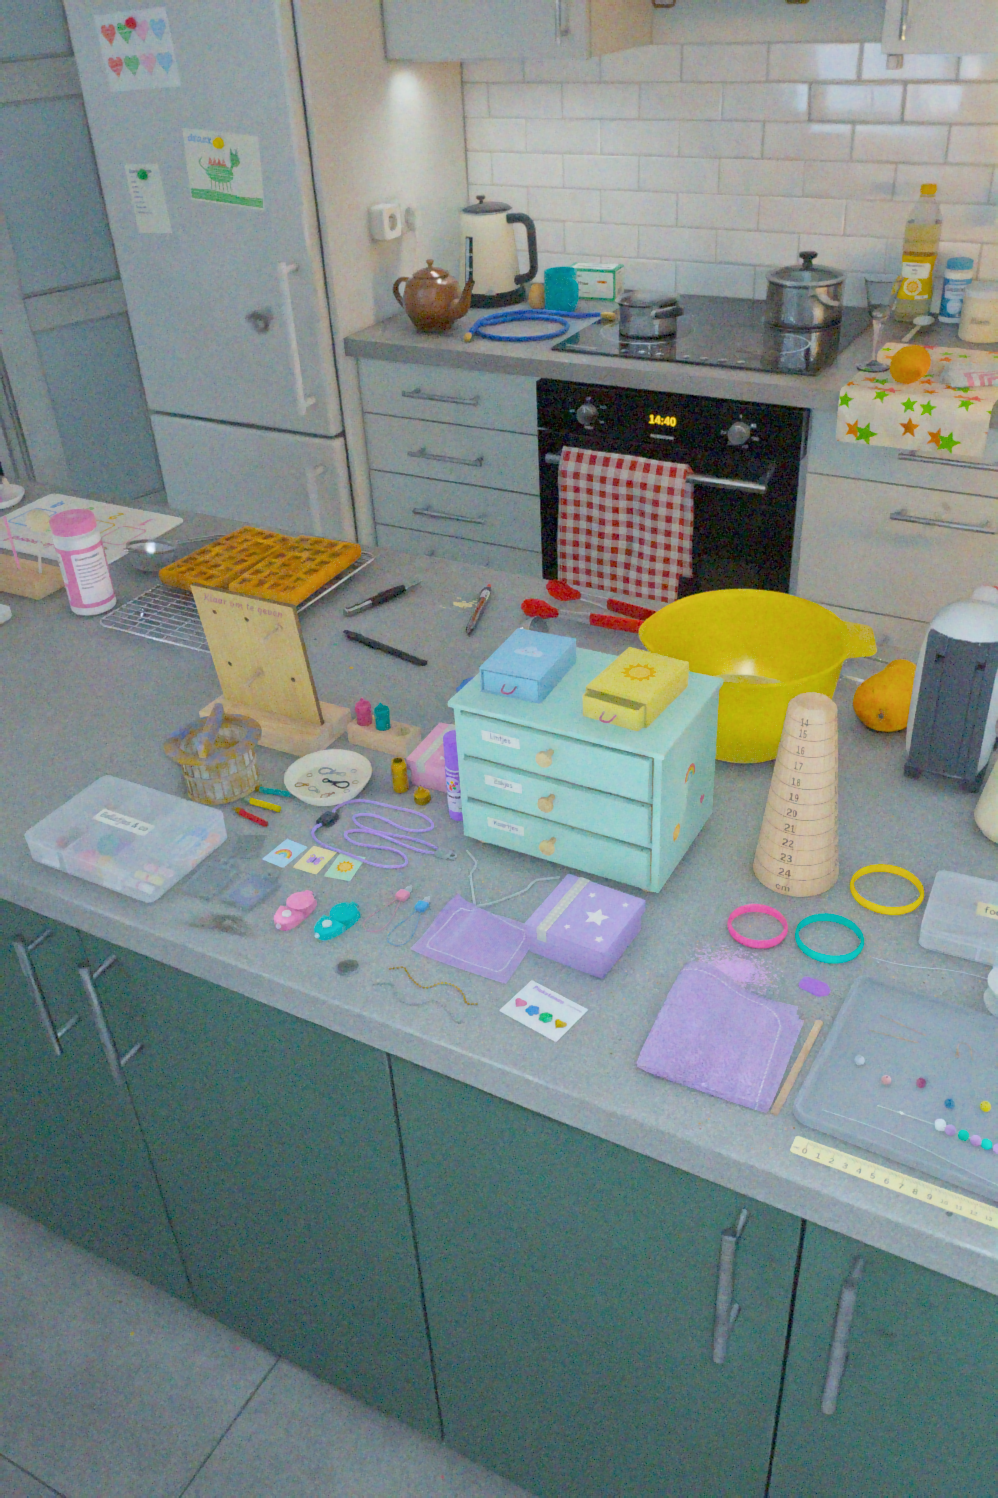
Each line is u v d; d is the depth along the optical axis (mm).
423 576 1772
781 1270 1002
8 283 3412
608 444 2671
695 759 1154
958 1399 976
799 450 2470
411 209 2895
